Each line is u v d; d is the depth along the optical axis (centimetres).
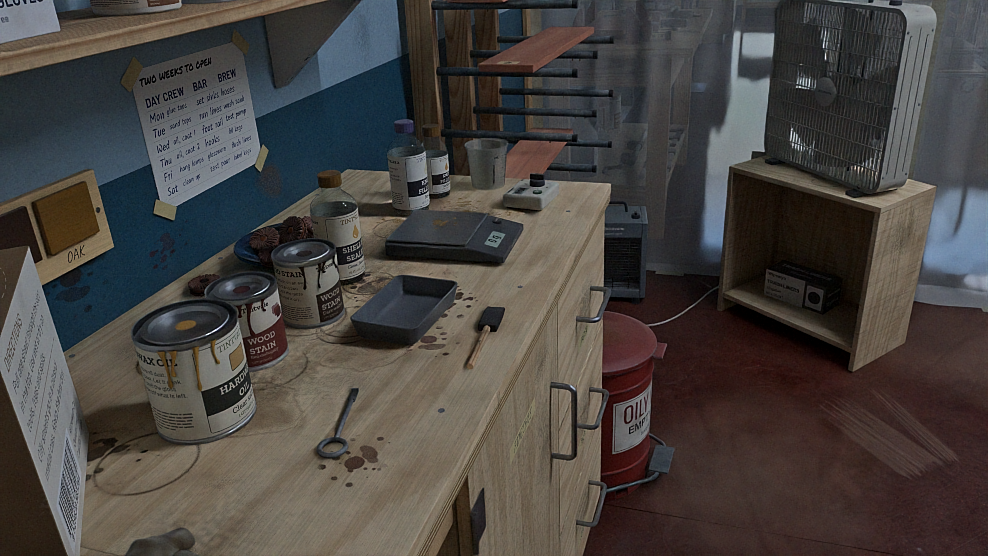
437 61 198.8
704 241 353.5
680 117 446.3
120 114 111.5
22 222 95.3
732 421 230.6
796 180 253.3
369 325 102.5
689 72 434.6
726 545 186.4
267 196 148.0
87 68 105.3
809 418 230.2
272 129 147.6
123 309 115.4
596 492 185.7
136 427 88.7
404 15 198.5
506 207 149.1
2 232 92.8
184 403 82.9
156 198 119.9
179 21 87.8
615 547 187.4
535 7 184.7
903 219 237.6
